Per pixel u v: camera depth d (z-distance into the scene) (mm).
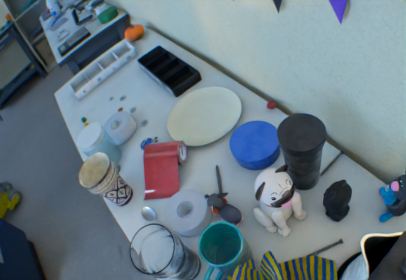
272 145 641
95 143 594
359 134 617
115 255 1477
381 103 500
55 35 1194
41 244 1503
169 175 637
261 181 483
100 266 1442
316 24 466
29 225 1573
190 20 775
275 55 622
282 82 686
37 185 1743
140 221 610
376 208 607
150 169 633
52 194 1695
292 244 578
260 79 751
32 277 1219
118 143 716
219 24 683
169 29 940
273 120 731
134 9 1056
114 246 1504
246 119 737
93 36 1080
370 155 642
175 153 628
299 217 596
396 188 512
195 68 855
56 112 2137
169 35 983
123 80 863
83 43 1059
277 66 650
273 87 734
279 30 546
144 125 748
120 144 722
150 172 634
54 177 1769
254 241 583
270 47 612
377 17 370
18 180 1781
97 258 1466
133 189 652
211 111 751
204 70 846
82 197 1672
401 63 403
